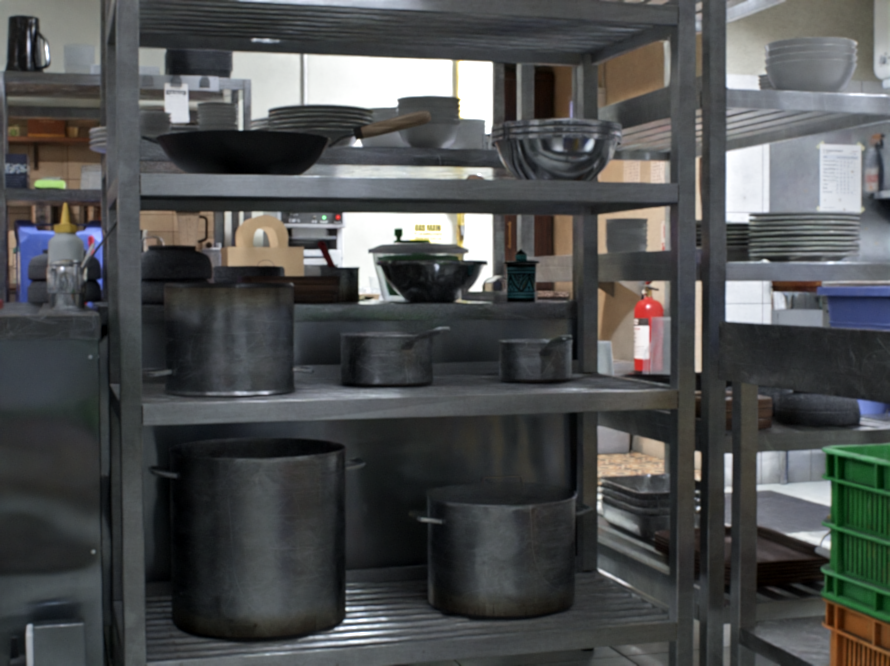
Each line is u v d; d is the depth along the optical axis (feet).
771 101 9.284
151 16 9.103
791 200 19.655
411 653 8.644
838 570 5.490
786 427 9.747
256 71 17.473
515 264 10.936
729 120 10.665
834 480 5.488
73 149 25.692
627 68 23.673
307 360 10.317
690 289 9.089
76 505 7.303
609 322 24.608
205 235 25.795
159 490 10.045
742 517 8.962
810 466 19.891
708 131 9.179
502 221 12.950
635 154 13.264
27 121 25.078
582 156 9.145
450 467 10.659
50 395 7.246
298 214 16.225
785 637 8.718
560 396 8.862
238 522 8.645
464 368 10.553
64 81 15.482
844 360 7.622
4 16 16.599
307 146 8.934
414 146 10.998
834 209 19.849
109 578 9.970
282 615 8.708
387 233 18.022
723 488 9.280
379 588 10.230
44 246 15.044
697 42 21.076
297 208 10.126
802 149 19.677
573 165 9.170
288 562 8.714
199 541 8.741
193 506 8.761
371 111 10.839
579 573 10.699
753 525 8.986
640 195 8.969
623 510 11.980
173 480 8.955
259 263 15.036
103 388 9.913
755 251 10.037
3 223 15.352
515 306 10.763
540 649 8.884
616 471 21.112
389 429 10.513
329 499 8.929
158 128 10.241
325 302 10.676
